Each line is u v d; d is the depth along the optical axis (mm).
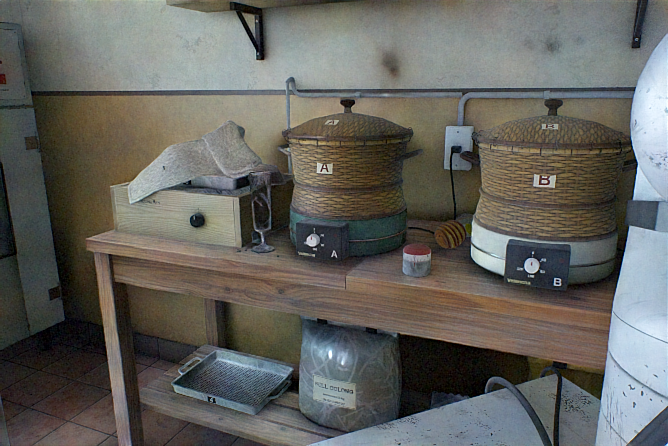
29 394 2000
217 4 1598
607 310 975
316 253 1240
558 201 1052
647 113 182
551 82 1409
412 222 1610
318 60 1658
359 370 1411
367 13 1562
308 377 1488
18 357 2276
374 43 1574
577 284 1102
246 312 2009
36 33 2109
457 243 1341
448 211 1602
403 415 1572
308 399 1501
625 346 227
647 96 182
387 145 1227
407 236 1462
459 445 439
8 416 1867
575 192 1042
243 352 2061
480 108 1496
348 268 1212
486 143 1115
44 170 2274
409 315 1156
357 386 1418
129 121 2021
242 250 1353
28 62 2164
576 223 1053
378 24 1557
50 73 2129
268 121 1779
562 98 1406
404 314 1161
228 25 1756
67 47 2061
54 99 2153
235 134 1569
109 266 1485
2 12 2157
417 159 1604
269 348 2004
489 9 1428
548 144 1007
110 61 1991
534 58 1412
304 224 1236
